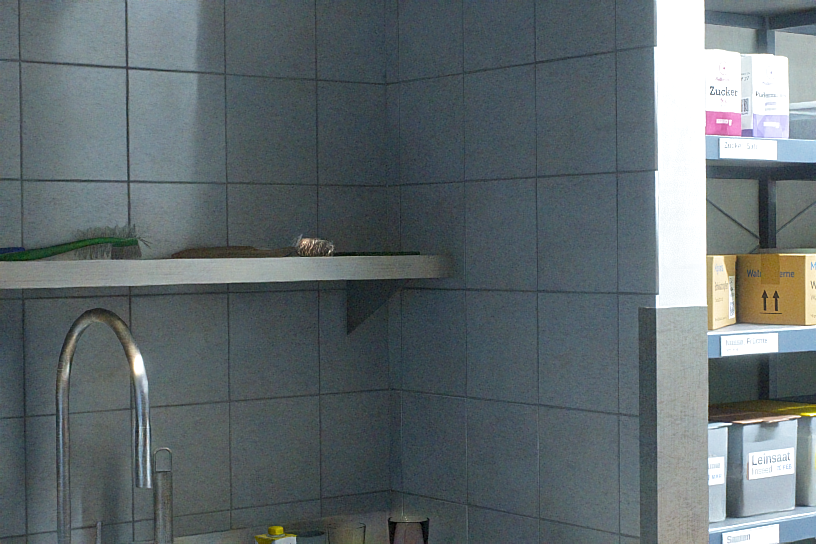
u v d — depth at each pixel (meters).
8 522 2.764
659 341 2.659
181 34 2.959
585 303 2.790
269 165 3.075
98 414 2.864
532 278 2.897
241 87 3.036
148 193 2.921
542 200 2.873
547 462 2.875
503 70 2.951
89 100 2.850
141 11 2.910
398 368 3.222
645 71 2.665
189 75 2.970
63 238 2.822
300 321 3.120
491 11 2.974
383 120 3.235
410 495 3.199
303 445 3.126
